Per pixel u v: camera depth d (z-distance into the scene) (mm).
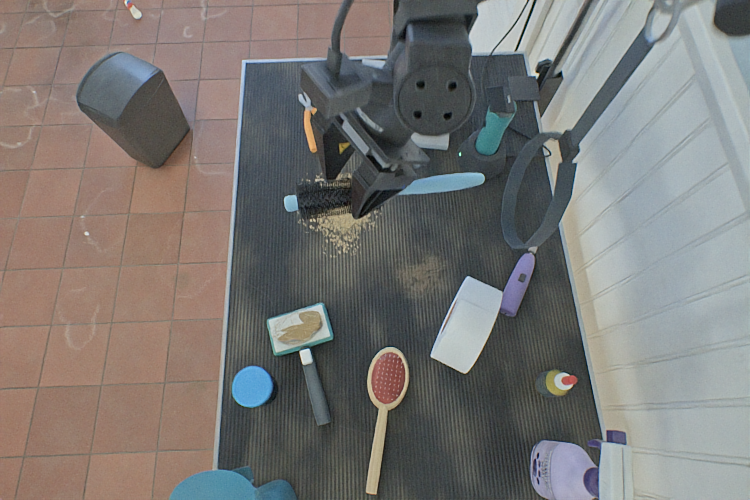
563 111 970
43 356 1553
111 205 1756
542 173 894
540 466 665
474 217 860
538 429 728
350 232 850
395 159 430
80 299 1624
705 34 545
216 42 2046
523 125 934
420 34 339
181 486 463
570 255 961
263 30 2068
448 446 719
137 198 1766
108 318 1599
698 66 563
